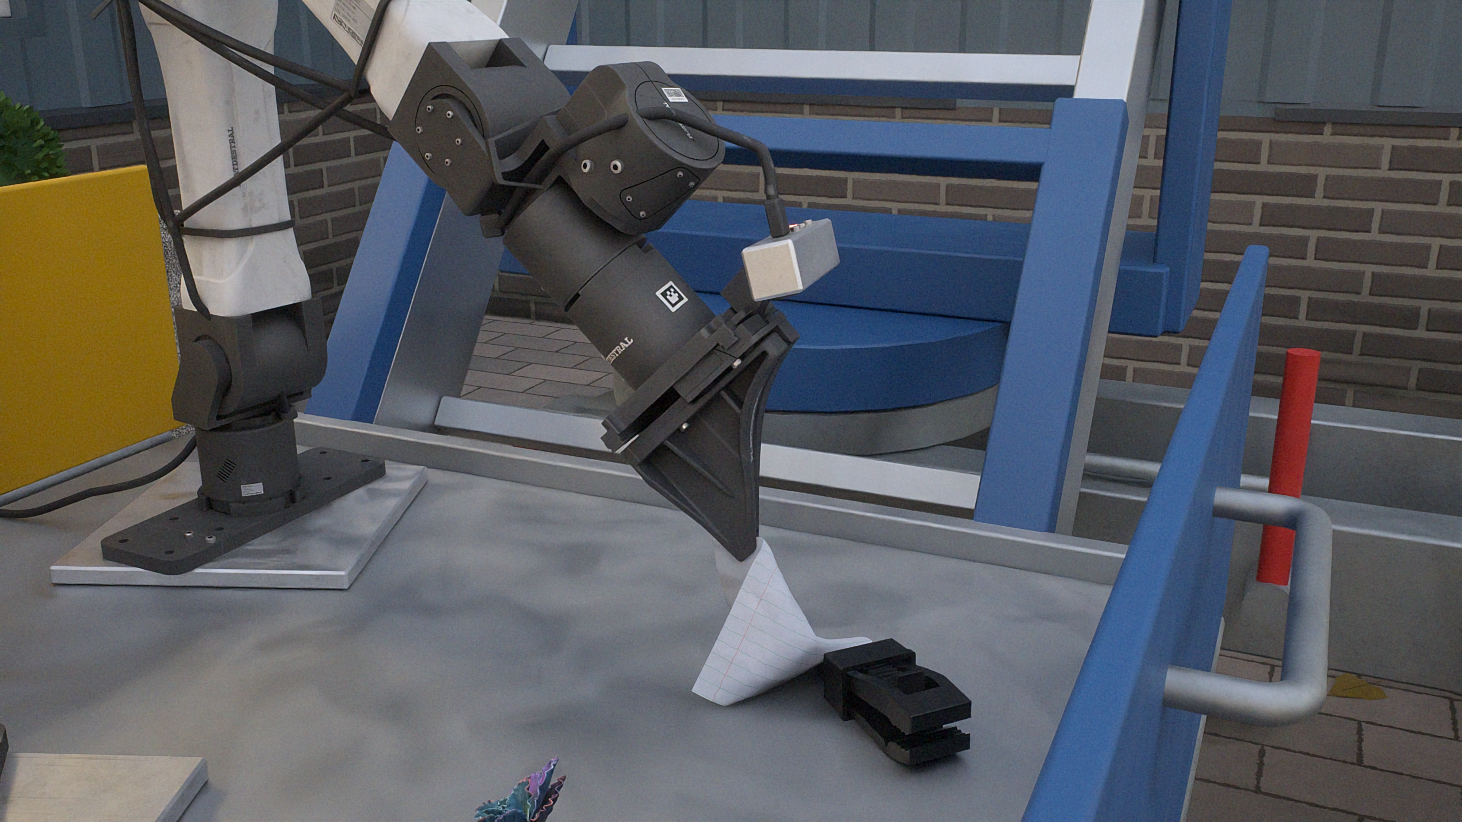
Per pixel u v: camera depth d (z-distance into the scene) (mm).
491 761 637
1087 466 1071
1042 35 2777
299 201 3169
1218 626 729
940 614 783
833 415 1112
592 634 760
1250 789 1485
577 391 2921
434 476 1002
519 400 2860
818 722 670
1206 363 500
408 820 593
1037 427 871
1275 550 956
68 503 909
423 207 1119
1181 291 1106
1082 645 746
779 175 3112
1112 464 1063
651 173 610
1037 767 631
